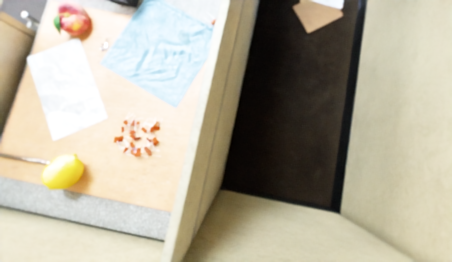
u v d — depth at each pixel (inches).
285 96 50.82
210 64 12.18
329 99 50.76
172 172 17.43
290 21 53.41
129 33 18.99
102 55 18.76
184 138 17.81
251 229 24.14
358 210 37.75
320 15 53.39
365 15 49.44
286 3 54.07
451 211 22.11
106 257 13.65
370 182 35.99
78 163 16.18
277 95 50.85
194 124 11.72
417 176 27.03
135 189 17.25
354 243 26.61
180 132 17.88
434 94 26.92
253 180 48.19
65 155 16.04
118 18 19.24
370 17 47.13
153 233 16.90
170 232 10.97
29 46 19.21
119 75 18.52
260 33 52.96
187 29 19.06
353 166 42.13
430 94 27.51
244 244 19.79
